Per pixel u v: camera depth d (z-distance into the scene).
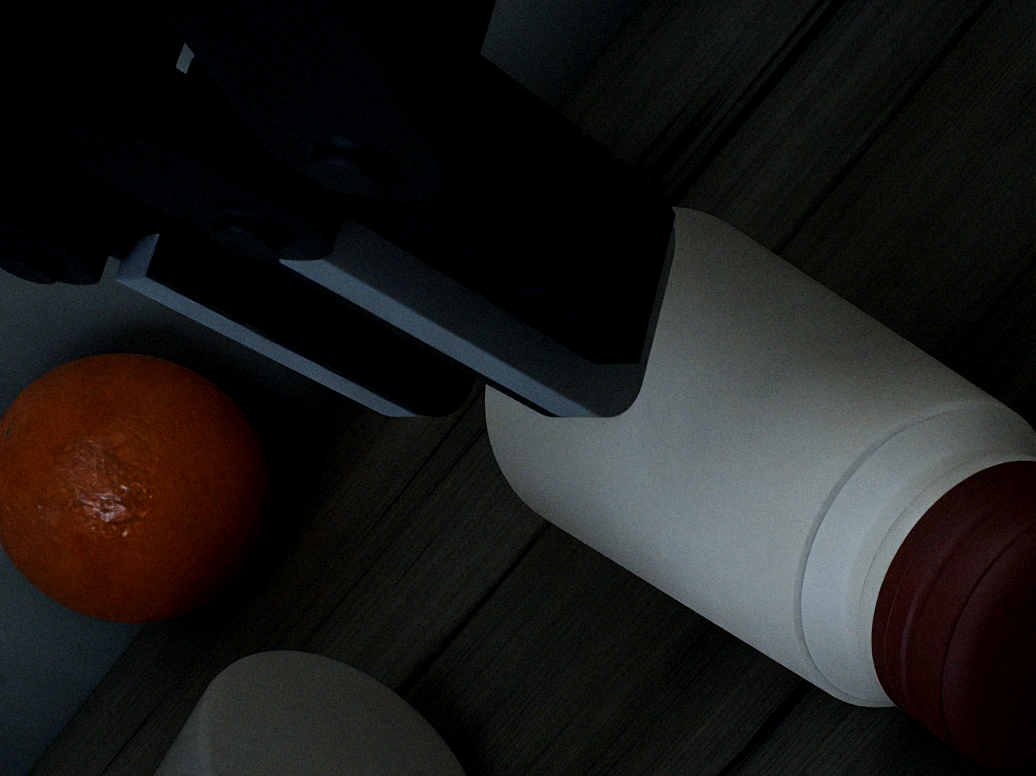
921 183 0.317
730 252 0.263
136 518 0.420
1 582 0.497
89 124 0.103
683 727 0.285
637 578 0.320
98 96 0.100
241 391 0.492
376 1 0.082
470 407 0.416
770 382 0.229
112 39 0.100
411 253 0.127
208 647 0.462
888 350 0.231
